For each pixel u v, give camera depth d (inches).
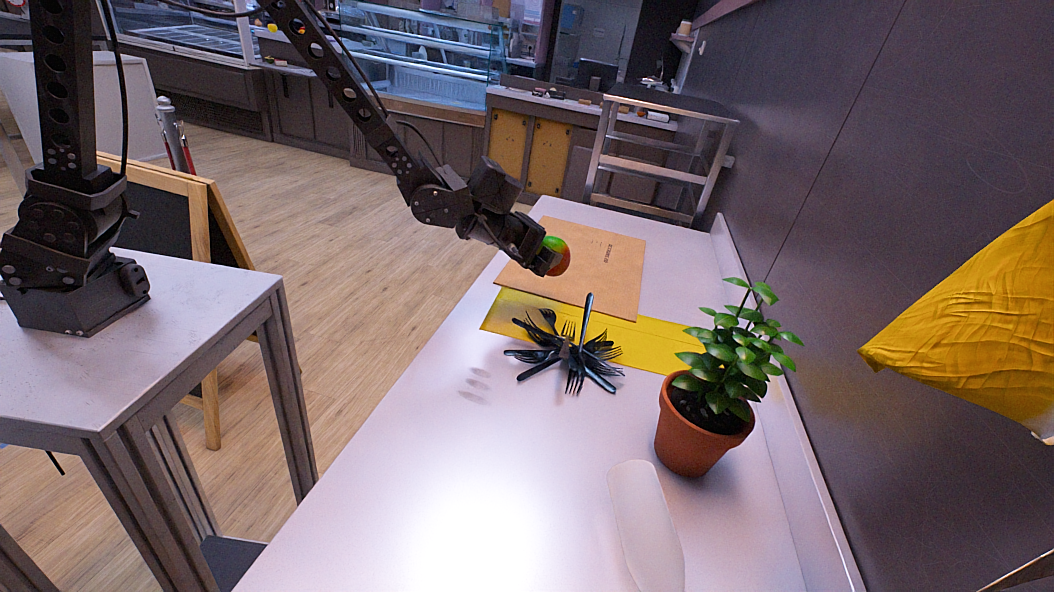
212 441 59.98
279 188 139.72
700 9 172.79
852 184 23.90
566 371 27.12
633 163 55.60
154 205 50.46
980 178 15.43
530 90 150.79
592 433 23.22
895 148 20.87
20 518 49.99
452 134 156.15
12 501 51.35
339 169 162.86
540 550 17.63
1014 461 11.82
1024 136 14.12
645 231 49.51
